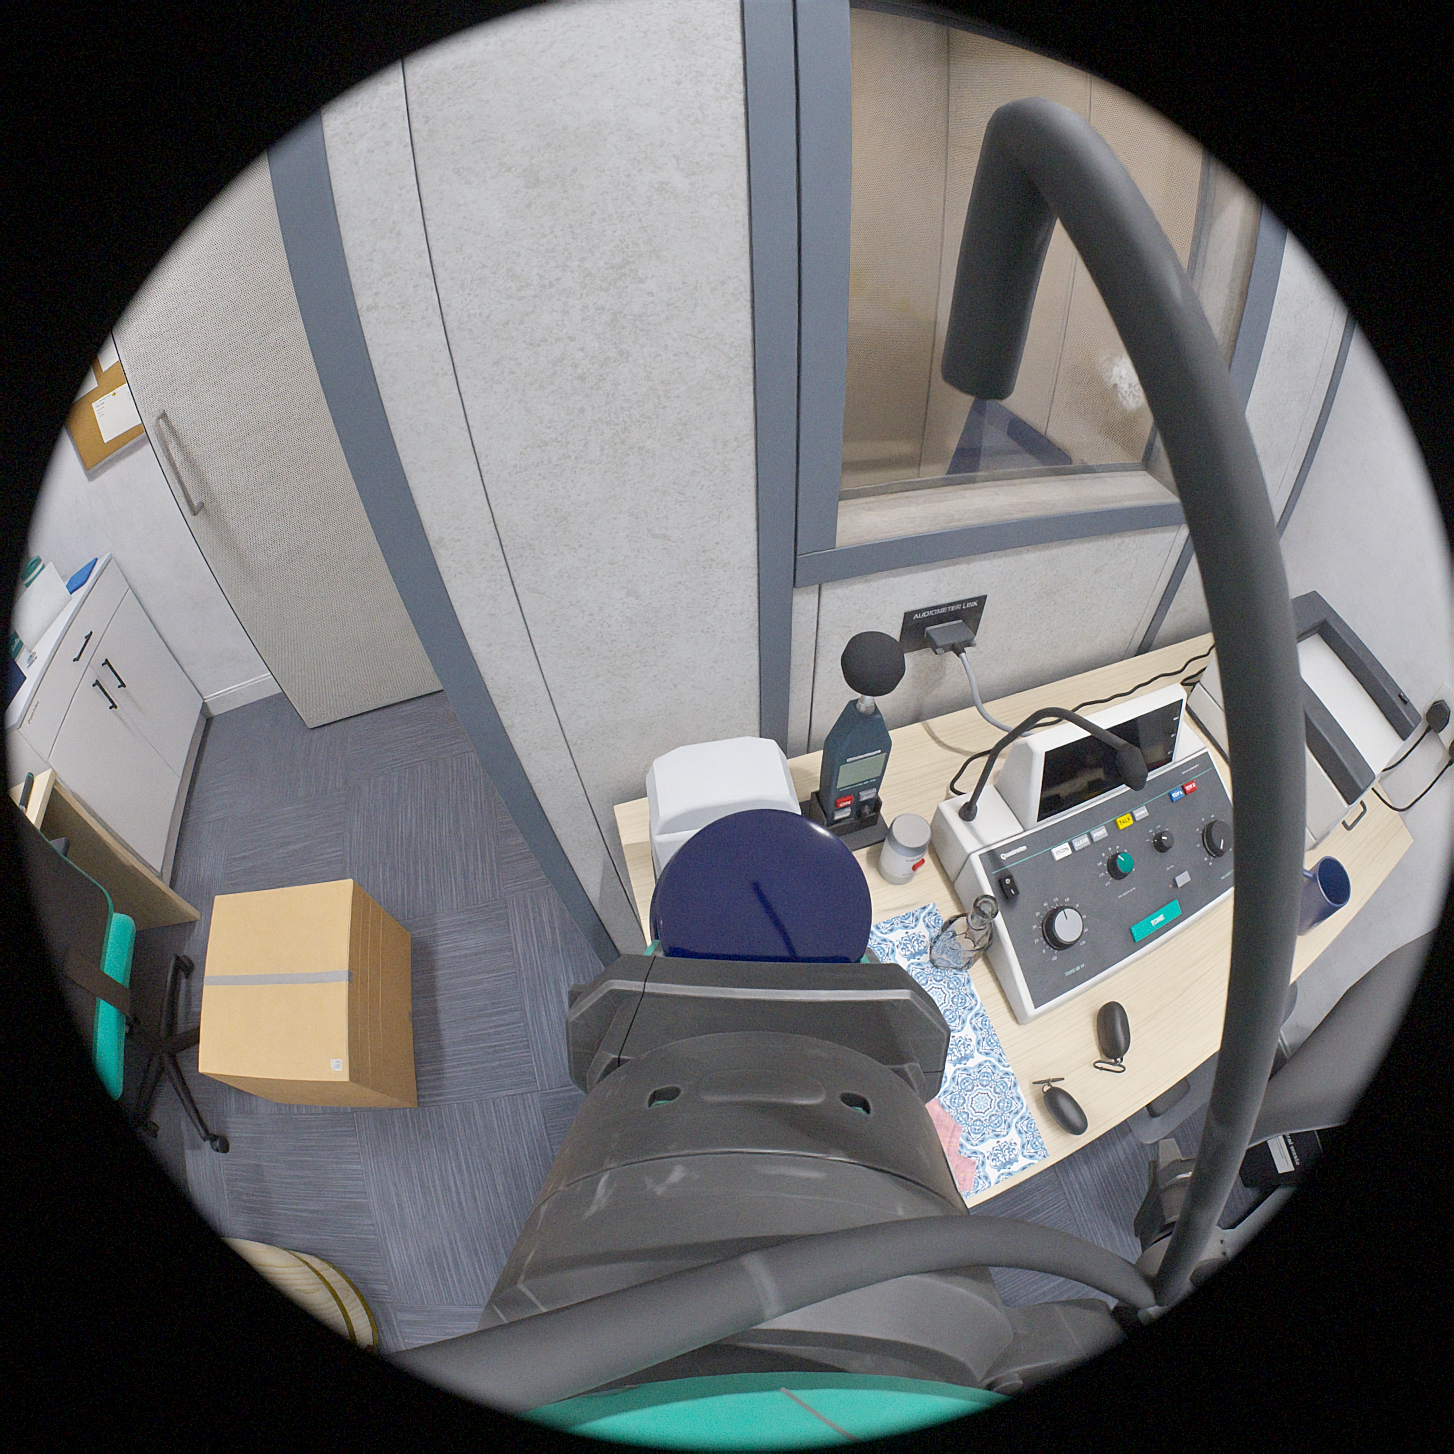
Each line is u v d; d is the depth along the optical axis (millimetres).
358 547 1513
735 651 710
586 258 370
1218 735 818
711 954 240
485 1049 1266
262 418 1142
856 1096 103
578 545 554
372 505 451
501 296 372
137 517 1325
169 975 1185
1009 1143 523
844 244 403
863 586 694
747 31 250
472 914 1491
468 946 1434
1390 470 601
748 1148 83
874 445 1927
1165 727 684
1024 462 1399
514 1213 1014
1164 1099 569
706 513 570
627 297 403
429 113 244
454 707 638
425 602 537
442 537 501
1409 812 689
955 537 669
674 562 600
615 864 962
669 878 250
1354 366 591
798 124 320
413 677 1895
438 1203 1007
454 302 362
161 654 1624
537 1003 1346
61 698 1045
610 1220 68
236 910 1147
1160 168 672
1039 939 619
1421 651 629
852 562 656
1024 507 716
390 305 344
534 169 306
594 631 631
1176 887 643
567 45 235
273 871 1547
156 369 895
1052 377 1275
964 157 1161
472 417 435
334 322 331
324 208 264
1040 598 800
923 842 673
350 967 1093
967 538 675
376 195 277
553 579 572
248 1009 991
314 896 1187
